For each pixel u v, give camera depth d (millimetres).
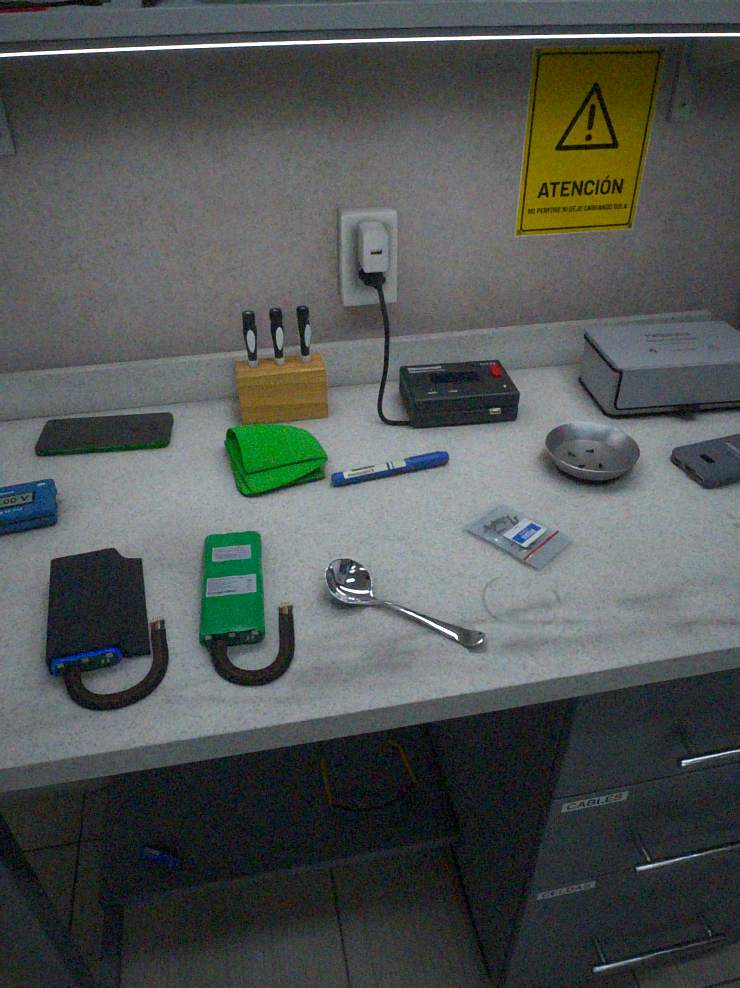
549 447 848
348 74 825
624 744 733
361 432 914
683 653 621
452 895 1288
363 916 1261
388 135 871
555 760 752
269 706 582
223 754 576
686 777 798
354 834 1215
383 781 1294
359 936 1235
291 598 679
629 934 1032
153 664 610
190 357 953
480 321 1035
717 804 850
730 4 617
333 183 891
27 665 617
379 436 906
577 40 849
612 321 1034
